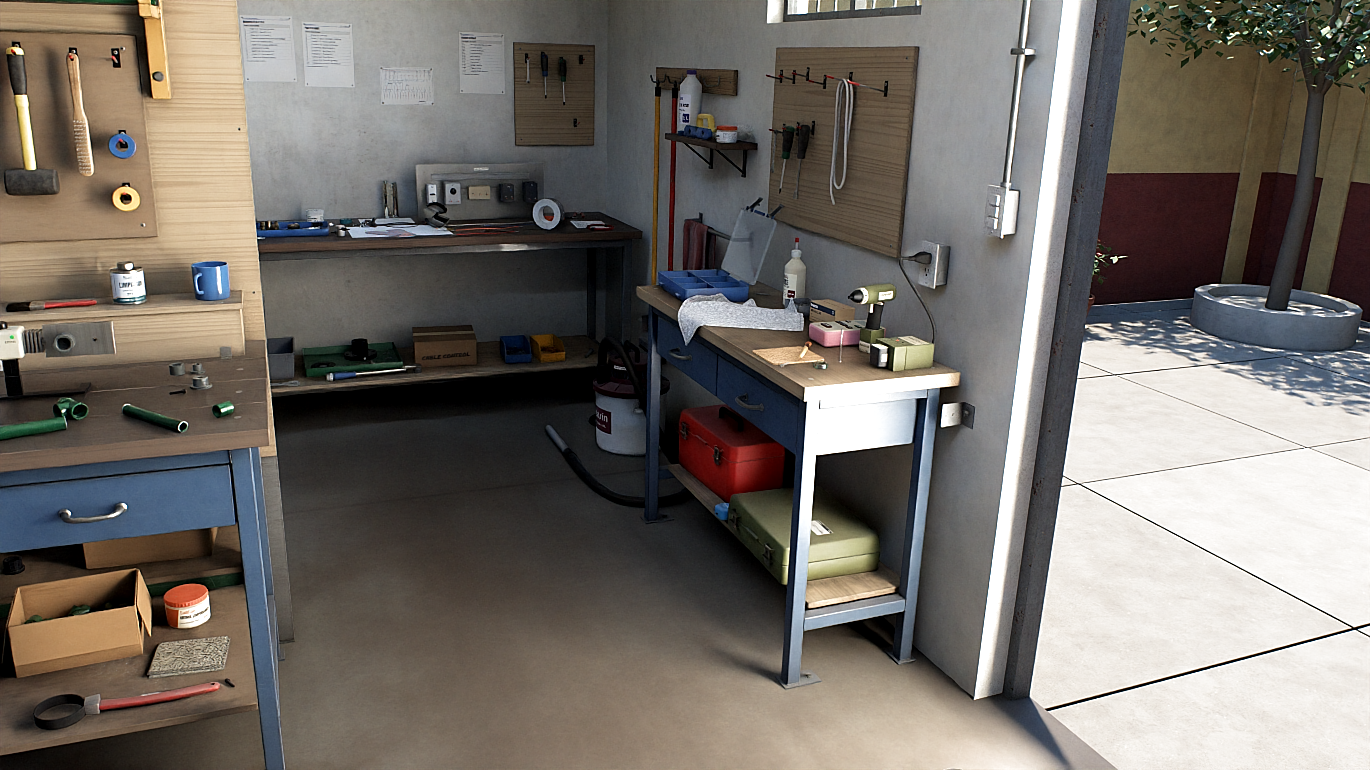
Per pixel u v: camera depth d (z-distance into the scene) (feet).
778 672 9.144
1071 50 7.301
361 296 16.129
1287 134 25.079
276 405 15.702
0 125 7.363
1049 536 8.412
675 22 13.753
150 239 7.995
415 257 16.272
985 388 8.336
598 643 9.518
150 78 7.580
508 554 11.186
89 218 7.748
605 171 17.037
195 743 7.936
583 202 17.046
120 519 6.383
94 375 7.420
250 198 8.184
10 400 6.836
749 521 9.812
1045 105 7.421
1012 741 8.272
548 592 10.409
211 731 8.085
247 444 6.448
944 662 9.186
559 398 16.434
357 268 15.985
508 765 7.819
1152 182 23.972
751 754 8.033
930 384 8.425
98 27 7.465
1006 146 7.699
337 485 12.841
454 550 11.237
